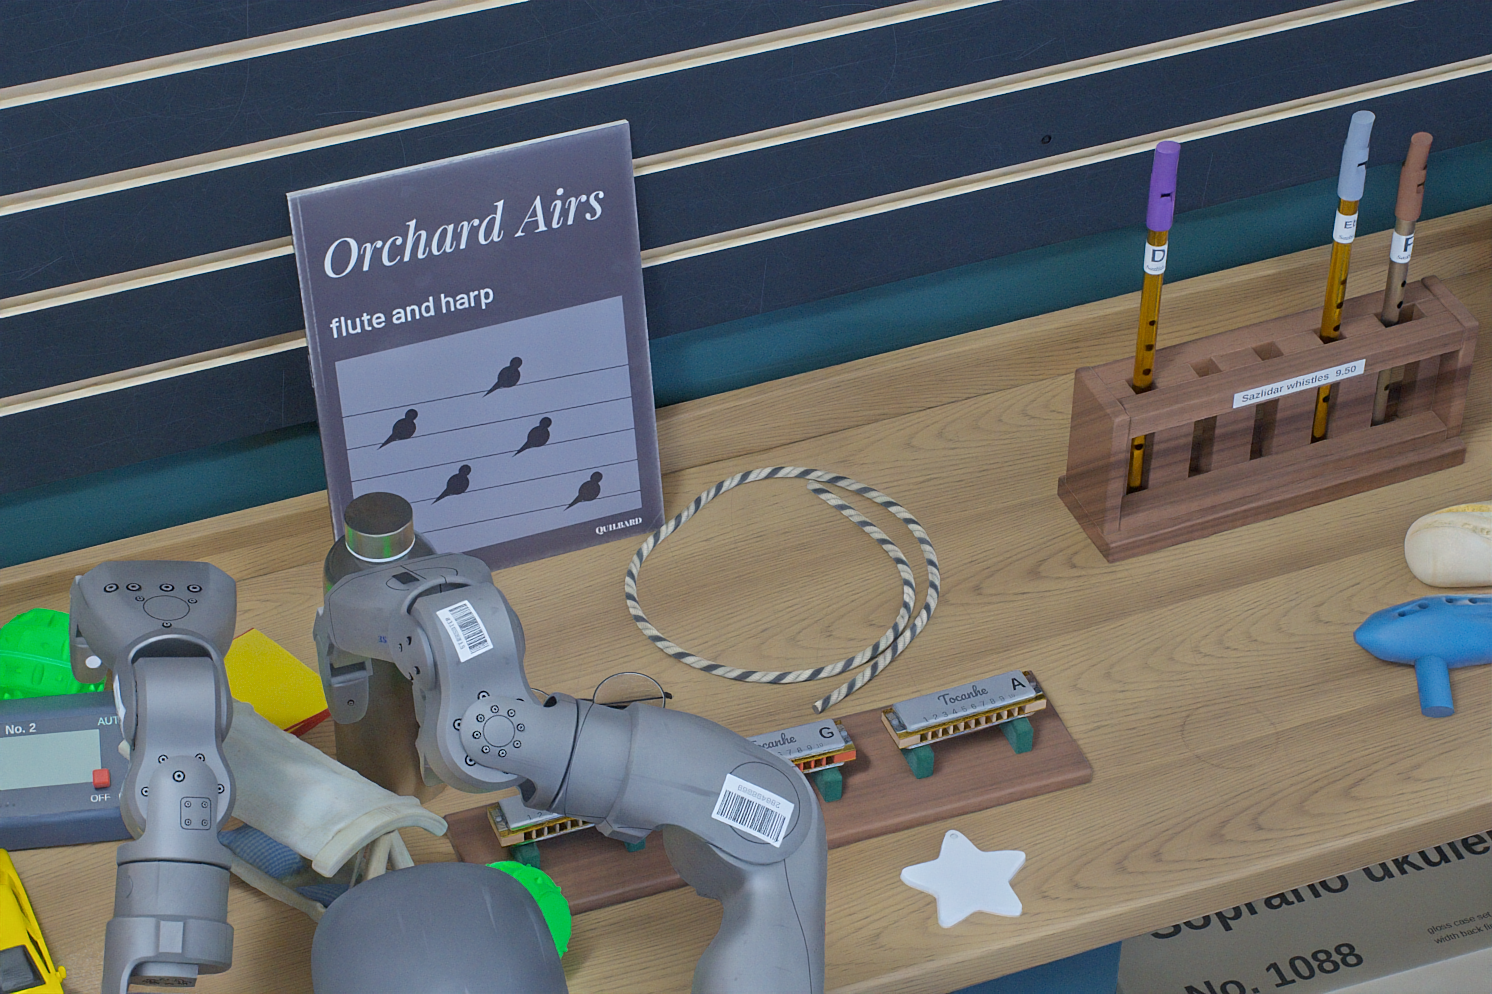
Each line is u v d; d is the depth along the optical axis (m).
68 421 2.406
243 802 2.146
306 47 2.299
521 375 2.476
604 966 2.266
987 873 2.321
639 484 2.548
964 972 2.287
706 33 2.411
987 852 2.335
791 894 1.879
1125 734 2.426
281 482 2.531
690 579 2.534
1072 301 2.714
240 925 2.288
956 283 2.659
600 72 2.415
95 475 2.466
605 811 1.875
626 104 2.421
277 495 2.537
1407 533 2.545
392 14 2.325
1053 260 2.682
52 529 2.480
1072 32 2.530
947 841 2.342
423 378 2.449
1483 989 2.723
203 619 2.045
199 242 2.358
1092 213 2.641
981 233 2.612
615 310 2.481
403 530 2.240
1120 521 2.545
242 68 2.290
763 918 1.865
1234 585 2.538
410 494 2.484
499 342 2.459
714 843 1.873
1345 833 2.361
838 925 2.295
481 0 2.345
